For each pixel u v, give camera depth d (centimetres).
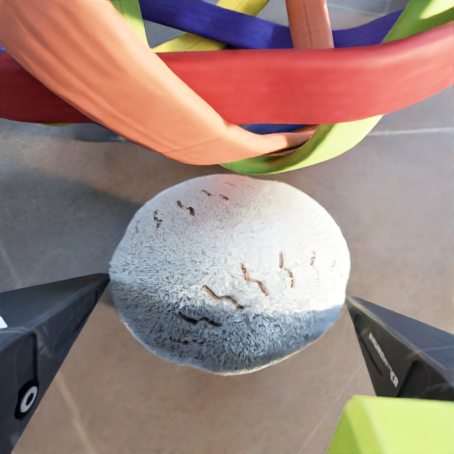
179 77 7.2
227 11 21.9
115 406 14.3
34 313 7.2
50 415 14.3
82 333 15.7
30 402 7.0
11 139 21.0
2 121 21.7
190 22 21.7
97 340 15.5
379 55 6.8
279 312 9.0
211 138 8.1
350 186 18.5
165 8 21.3
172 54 7.0
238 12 21.9
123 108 7.0
